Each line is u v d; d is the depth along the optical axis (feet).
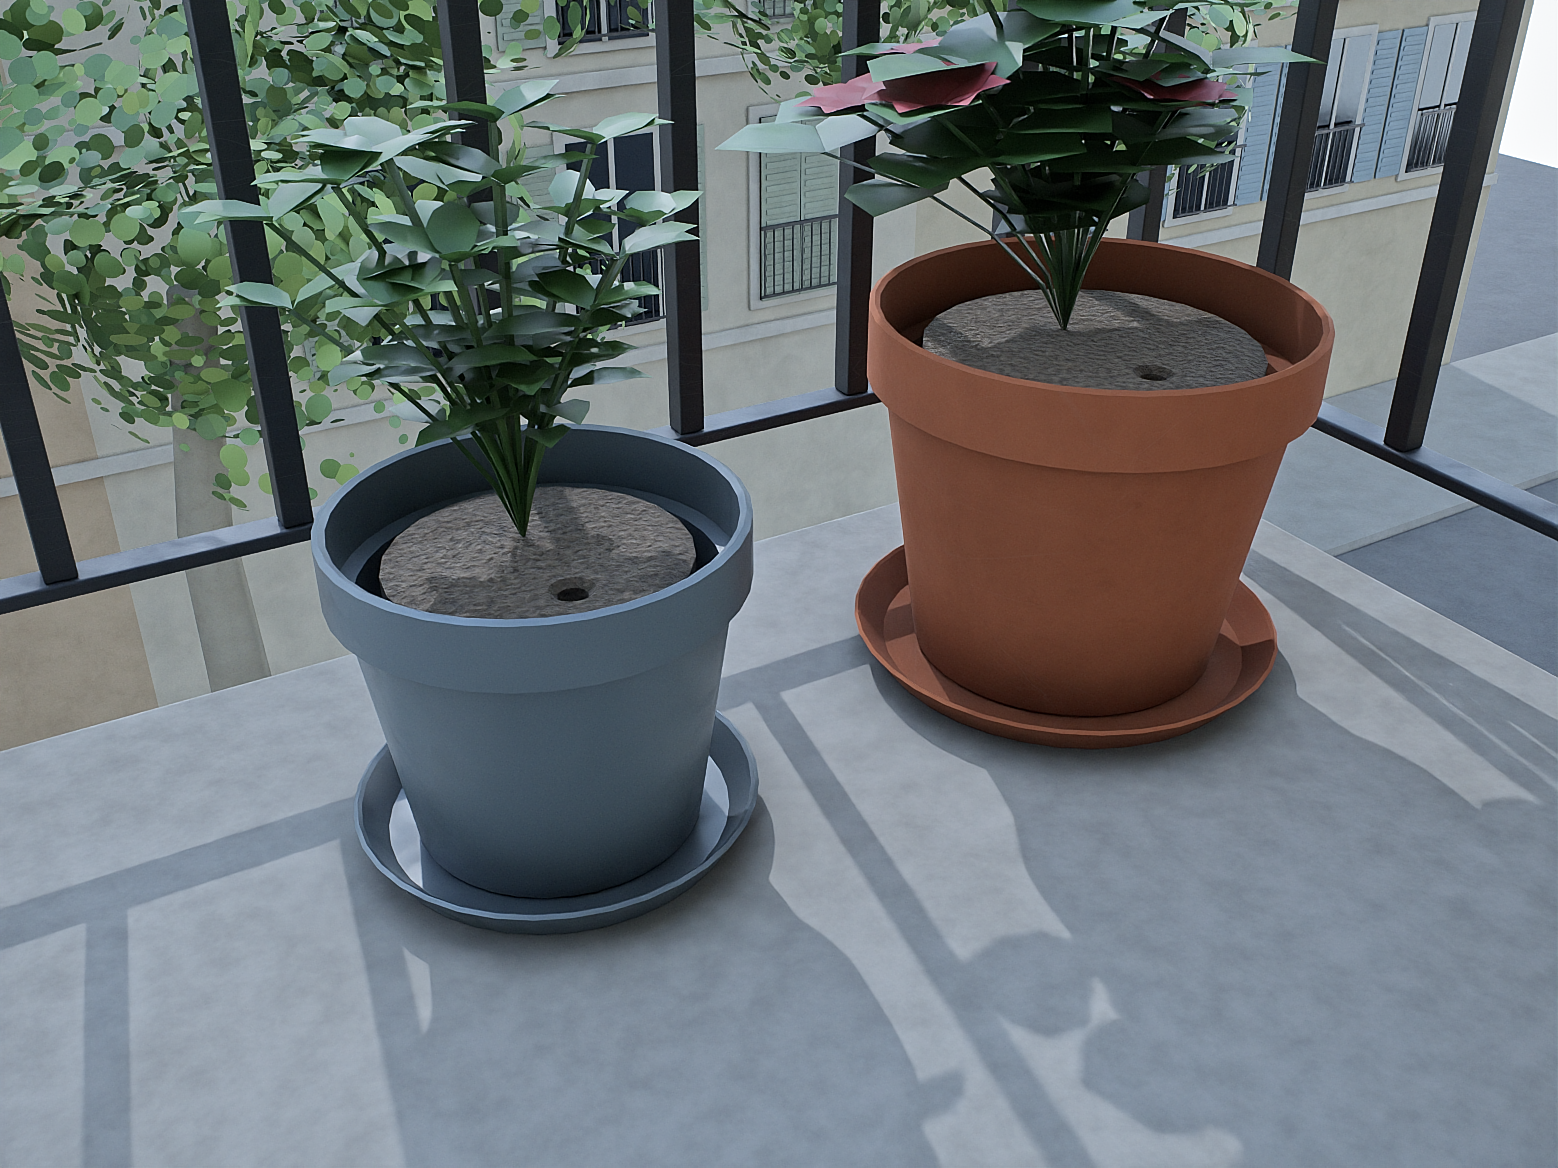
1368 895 2.063
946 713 2.397
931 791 2.256
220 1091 1.766
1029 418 2.063
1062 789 2.262
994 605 2.308
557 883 2.005
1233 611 2.648
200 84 1.995
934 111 2.013
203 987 1.908
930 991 1.907
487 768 1.876
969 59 2.147
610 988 1.909
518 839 1.951
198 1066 1.798
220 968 1.937
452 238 1.843
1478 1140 1.712
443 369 1.857
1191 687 2.468
